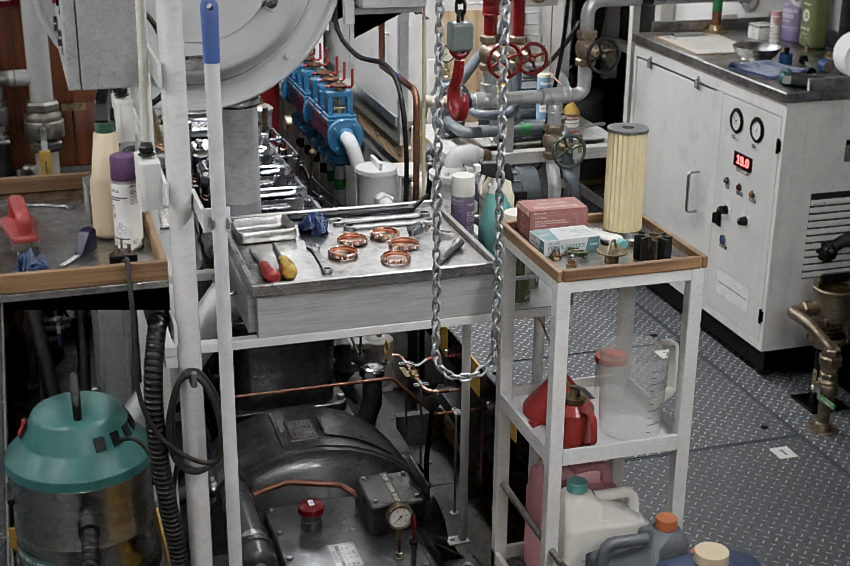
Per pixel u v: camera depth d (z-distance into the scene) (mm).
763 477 3429
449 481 4310
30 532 2776
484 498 4180
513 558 3002
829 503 3308
